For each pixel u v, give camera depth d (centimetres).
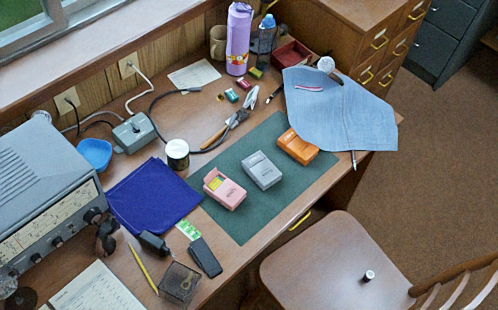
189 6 146.6
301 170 141.1
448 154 242.1
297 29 177.3
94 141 137.9
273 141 146.4
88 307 114.1
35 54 130.8
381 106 157.1
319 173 140.9
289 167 141.4
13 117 126.8
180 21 150.9
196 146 143.6
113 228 118.6
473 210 224.5
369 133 149.7
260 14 179.3
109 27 138.8
